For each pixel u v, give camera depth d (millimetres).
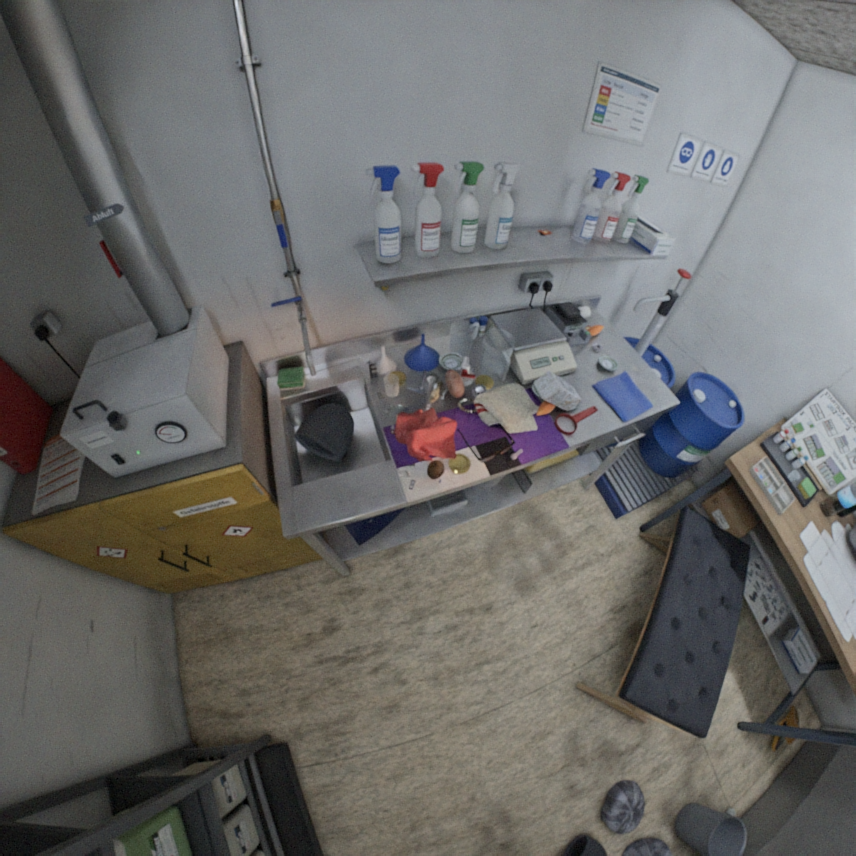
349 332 1226
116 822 316
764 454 1096
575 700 1247
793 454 1039
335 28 474
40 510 670
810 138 680
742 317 1354
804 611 1112
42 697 533
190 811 560
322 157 719
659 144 880
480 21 517
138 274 612
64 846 201
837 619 641
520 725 1198
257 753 1080
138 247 575
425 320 1300
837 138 582
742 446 1519
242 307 986
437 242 868
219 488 826
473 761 1106
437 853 833
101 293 741
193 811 562
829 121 577
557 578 1627
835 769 562
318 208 829
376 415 1142
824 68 484
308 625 1483
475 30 535
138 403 628
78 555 859
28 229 506
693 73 649
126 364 704
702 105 750
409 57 568
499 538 1770
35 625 632
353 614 1528
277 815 905
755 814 658
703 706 831
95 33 295
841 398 913
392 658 1405
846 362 862
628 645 1382
